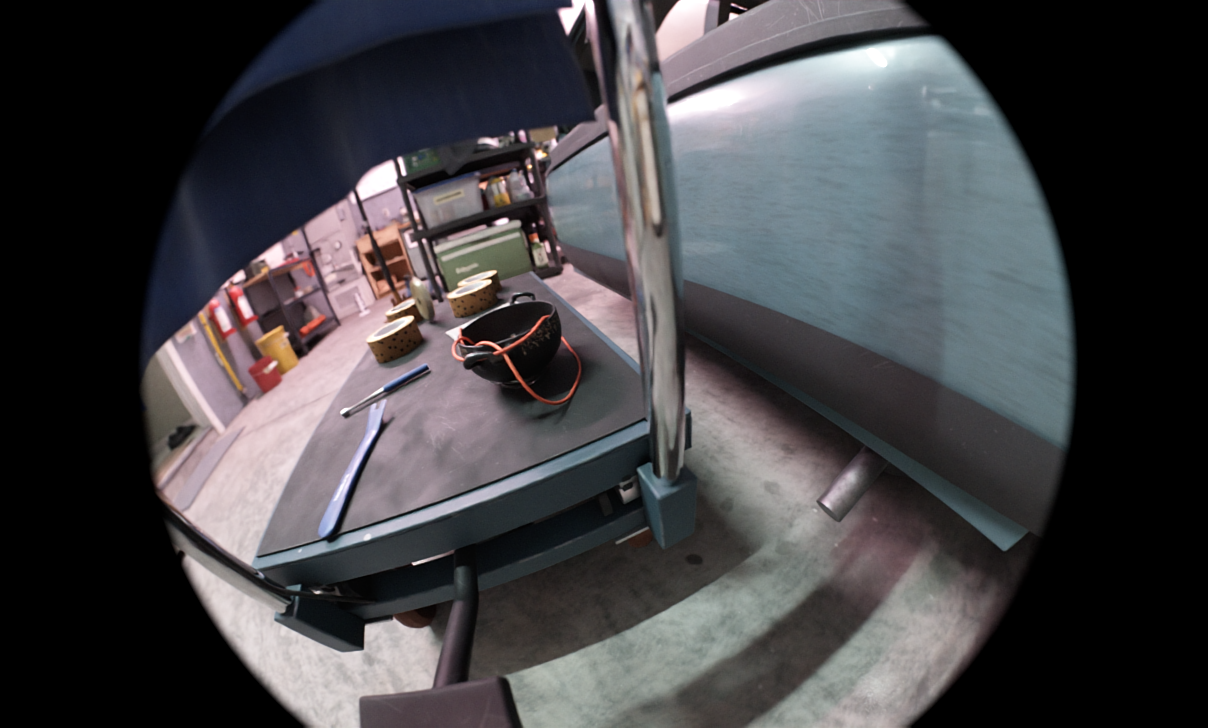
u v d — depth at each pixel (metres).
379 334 0.534
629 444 0.251
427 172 1.435
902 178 0.107
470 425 0.296
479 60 0.077
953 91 0.054
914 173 0.099
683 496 0.241
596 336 0.419
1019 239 0.058
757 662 0.251
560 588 0.396
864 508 0.381
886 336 0.159
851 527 0.364
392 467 0.255
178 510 0.072
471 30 0.068
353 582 0.207
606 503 0.274
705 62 0.227
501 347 0.283
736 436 0.599
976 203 0.073
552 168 0.696
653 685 0.256
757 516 0.438
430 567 0.257
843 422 0.271
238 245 0.062
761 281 0.252
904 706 0.119
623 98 0.094
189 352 0.891
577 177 0.541
